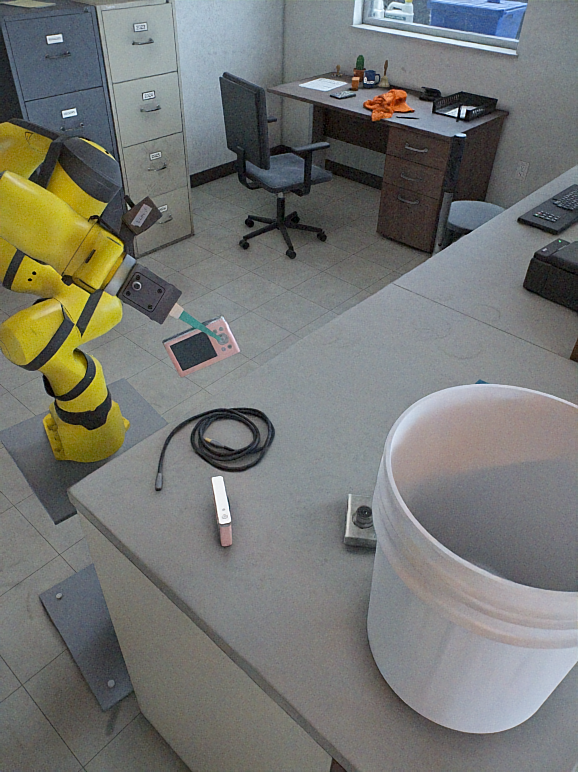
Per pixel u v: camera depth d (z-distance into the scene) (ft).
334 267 11.889
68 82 9.381
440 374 4.452
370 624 2.770
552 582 2.828
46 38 8.847
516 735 2.548
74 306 3.851
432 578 1.991
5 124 3.064
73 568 6.524
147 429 4.767
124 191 11.053
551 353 4.692
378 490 2.279
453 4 12.583
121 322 10.212
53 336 3.740
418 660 2.364
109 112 10.118
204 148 14.601
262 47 14.559
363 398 4.220
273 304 10.774
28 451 4.551
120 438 4.614
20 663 5.718
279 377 4.378
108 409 4.387
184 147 11.605
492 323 5.001
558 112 11.486
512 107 12.010
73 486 3.540
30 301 10.652
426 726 2.567
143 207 2.642
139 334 9.952
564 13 10.675
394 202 12.264
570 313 5.152
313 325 10.285
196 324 2.822
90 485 3.549
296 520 3.389
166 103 10.869
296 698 2.643
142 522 3.352
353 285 11.364
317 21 14.063
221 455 3.741
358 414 4.089
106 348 9.629
